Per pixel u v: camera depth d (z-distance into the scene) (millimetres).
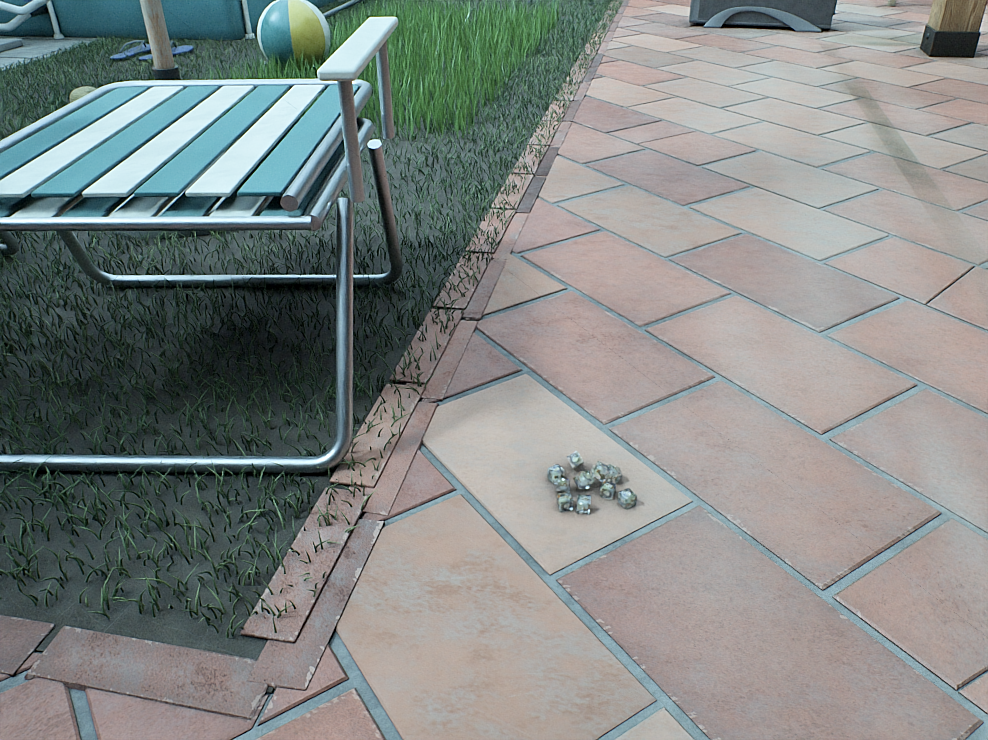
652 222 1746
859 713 742
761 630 823
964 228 1689
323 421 1130
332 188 1052
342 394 1032
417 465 1058
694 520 961
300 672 789
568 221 1760
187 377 1251
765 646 807
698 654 800
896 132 2274
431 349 1298
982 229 1682
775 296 1443
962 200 1824
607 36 3558
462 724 740
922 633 816
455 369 1253
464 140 2236
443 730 735
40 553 935
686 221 1747
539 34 3372
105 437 1108
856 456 1063
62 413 1174
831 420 1125
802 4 3539
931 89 2673
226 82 1470
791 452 1067
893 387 1192
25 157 1121
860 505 978
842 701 753
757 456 1061
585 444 1089
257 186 1003
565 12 4056
